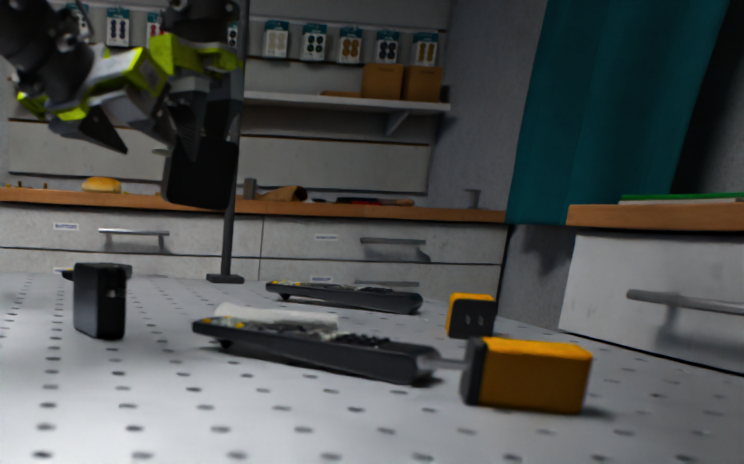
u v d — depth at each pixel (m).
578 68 1.608
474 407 0.536
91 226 1.813
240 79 0.803
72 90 0.660
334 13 2.215
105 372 0.593
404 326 0.917
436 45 2.235
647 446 0.461
